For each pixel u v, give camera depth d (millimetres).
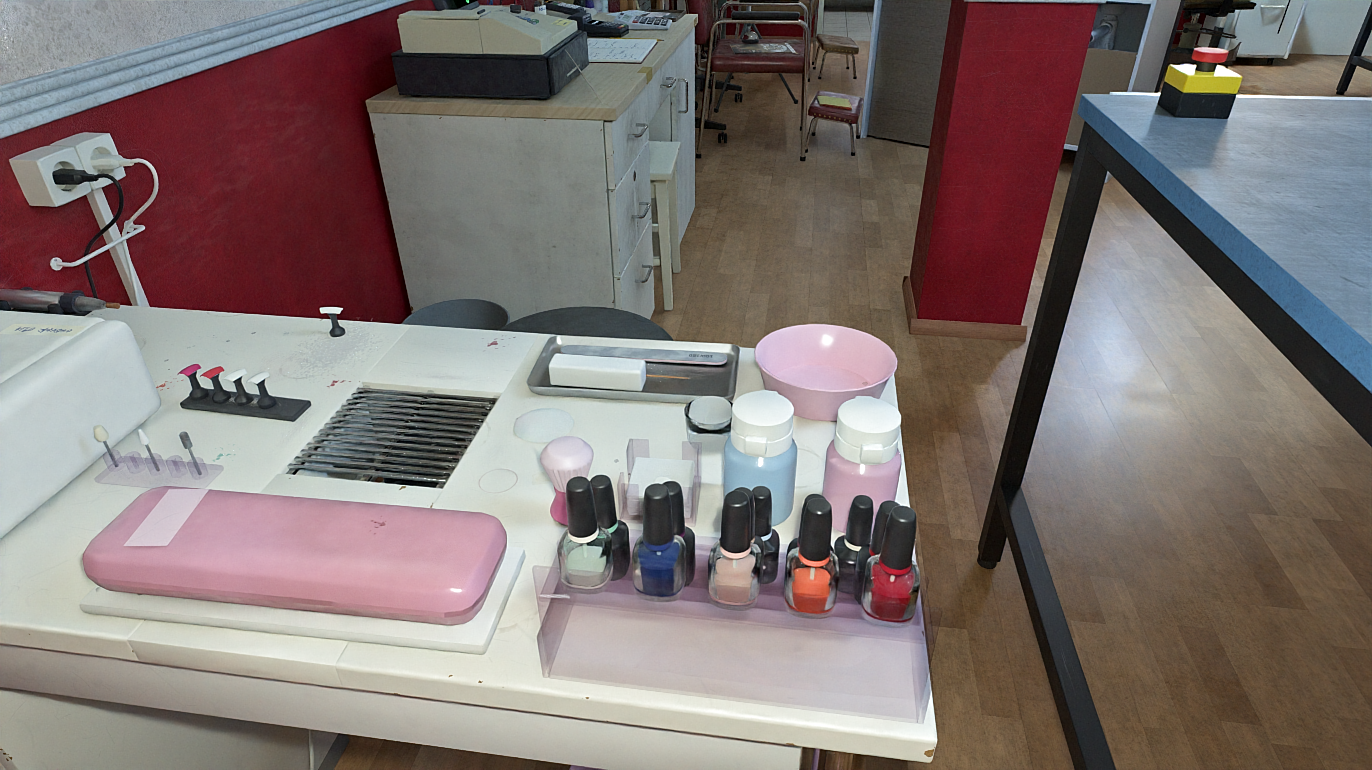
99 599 579
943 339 2440
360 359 880
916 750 503
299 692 596
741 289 2733
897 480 628
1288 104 1140
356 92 1843
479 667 542
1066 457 1956
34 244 1099
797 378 835
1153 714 1368
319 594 543
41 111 1086
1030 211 2235
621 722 532
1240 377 2252
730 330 2495
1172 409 2123
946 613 1554
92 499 688
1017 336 2421
